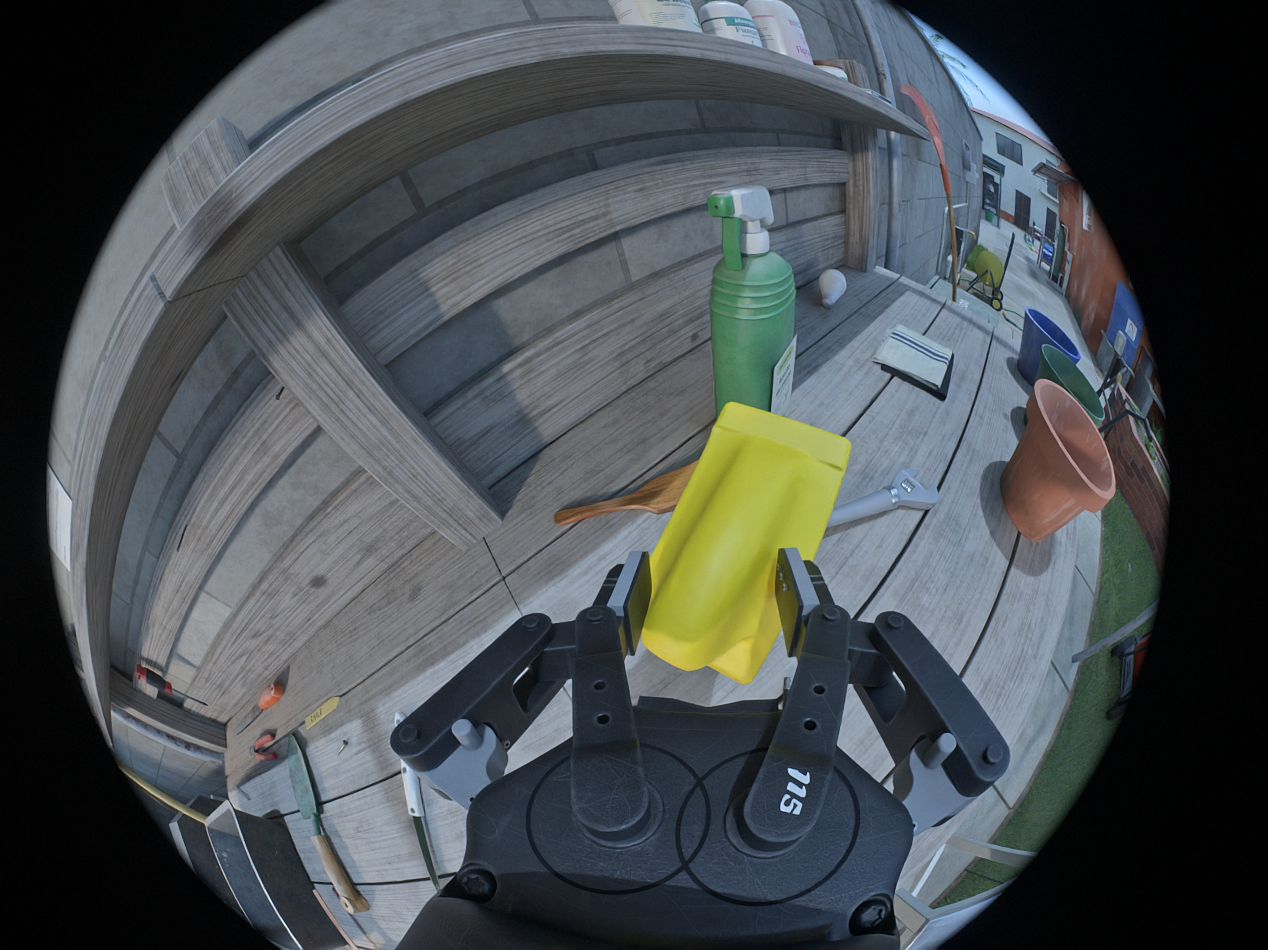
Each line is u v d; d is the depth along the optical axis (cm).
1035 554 17.5
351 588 41.7
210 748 23.5
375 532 39.6
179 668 21.8
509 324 36.6
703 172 31.1
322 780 25.2
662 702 6.6
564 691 28.9
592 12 10.7
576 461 45.1
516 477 46.6
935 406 33.3
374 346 26.3
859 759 17.5
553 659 9.2
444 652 34.2
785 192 42.1
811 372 43.0
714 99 23.5
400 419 27.5
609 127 25.0
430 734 5.7
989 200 405.0
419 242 25.0
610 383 48.1
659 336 47.5
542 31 5.3
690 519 14.8
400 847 19.5
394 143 10.2
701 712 6.1
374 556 41.5
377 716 30.7
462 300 28.9
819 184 43.6
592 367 44.7
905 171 51.5
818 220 48.2
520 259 29.3
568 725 26.9
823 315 50.2
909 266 91.1
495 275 29.1
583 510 38.9
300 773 25.4
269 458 24.4
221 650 28.2
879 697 6.3
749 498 12.2
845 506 28.3
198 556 20.9
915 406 34.5
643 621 12.1
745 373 29.2
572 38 6.1
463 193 23.9
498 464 45.7
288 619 36.3
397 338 27.3
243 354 19.1
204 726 25.1
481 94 9.0
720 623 10.8
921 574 24.1
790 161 34.2
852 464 33.4
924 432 32.0
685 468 37.4
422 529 44.2
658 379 50.3
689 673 27.1
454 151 20.2
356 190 14.6
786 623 9.9
